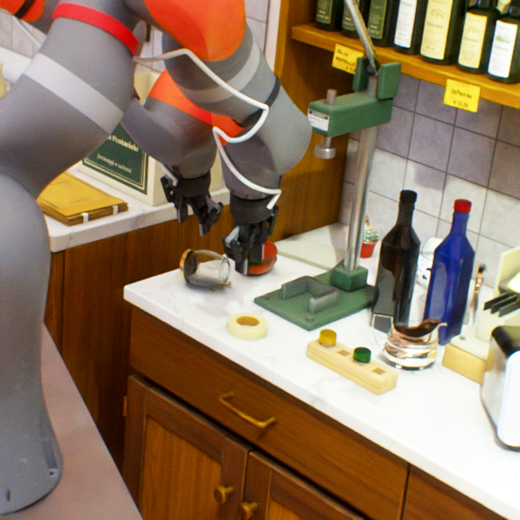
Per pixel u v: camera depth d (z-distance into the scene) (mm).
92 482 1681
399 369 2111
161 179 2188
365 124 2189
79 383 2720
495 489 1796
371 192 2643
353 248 2337
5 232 1460
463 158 2448
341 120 2133
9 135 1514
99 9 1529
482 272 2244
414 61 2205
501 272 2151
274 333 2194
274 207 2066
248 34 1678
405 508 1939
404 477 1926
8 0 1904
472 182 2445
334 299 2287
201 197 2138
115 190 2790
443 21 2158
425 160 2517
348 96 2194
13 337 1520
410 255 2170
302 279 2321
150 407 2374
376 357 2144
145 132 1946
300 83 2465
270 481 2166
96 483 1680
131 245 2688
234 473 2232
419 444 1890
